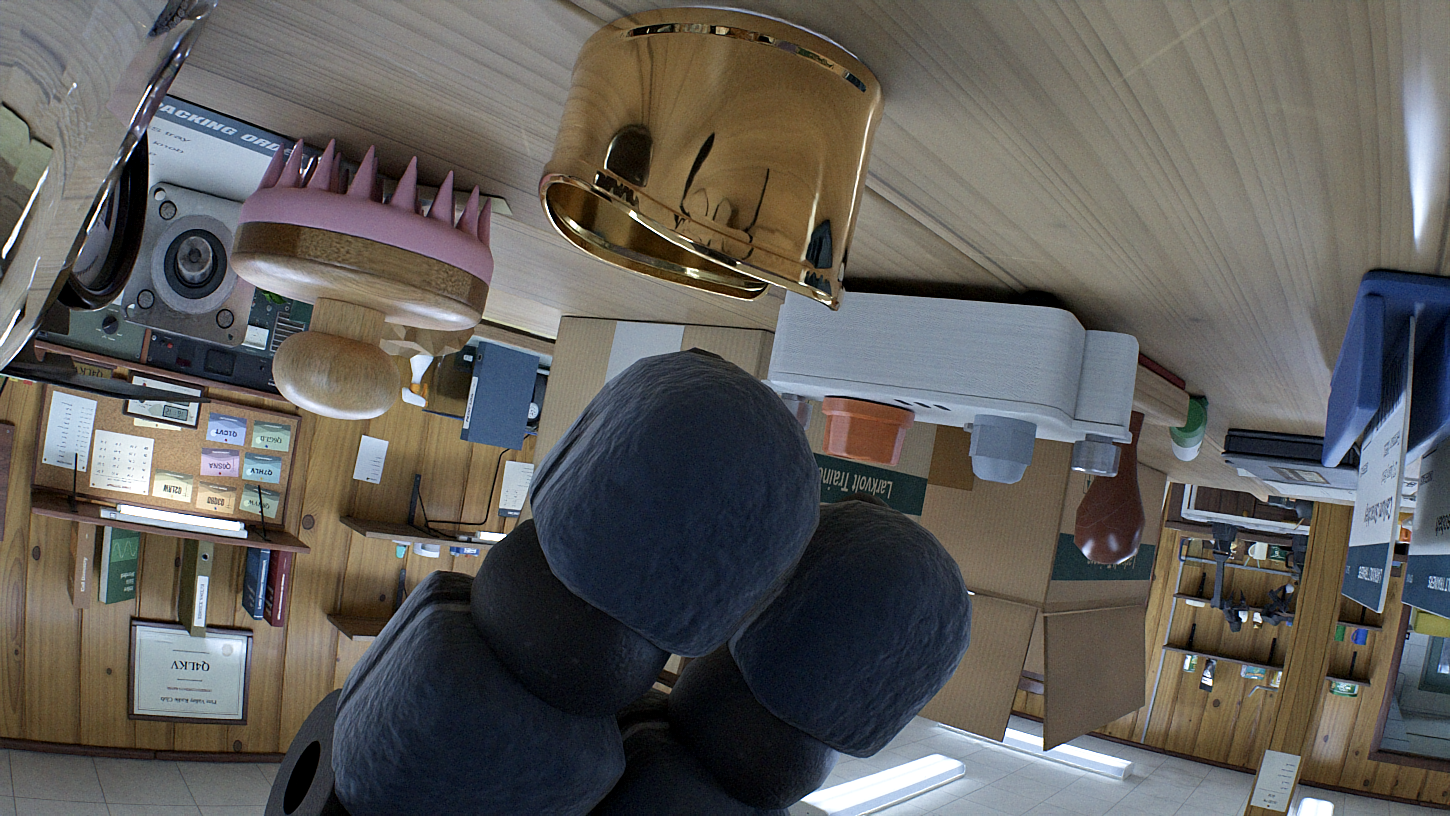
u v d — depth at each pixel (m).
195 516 2.296
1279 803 1.715
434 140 0.199
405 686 0.051
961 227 0.195
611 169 0.118
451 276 0.220
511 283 0.403
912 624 0.061
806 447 0.057
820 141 0.120
